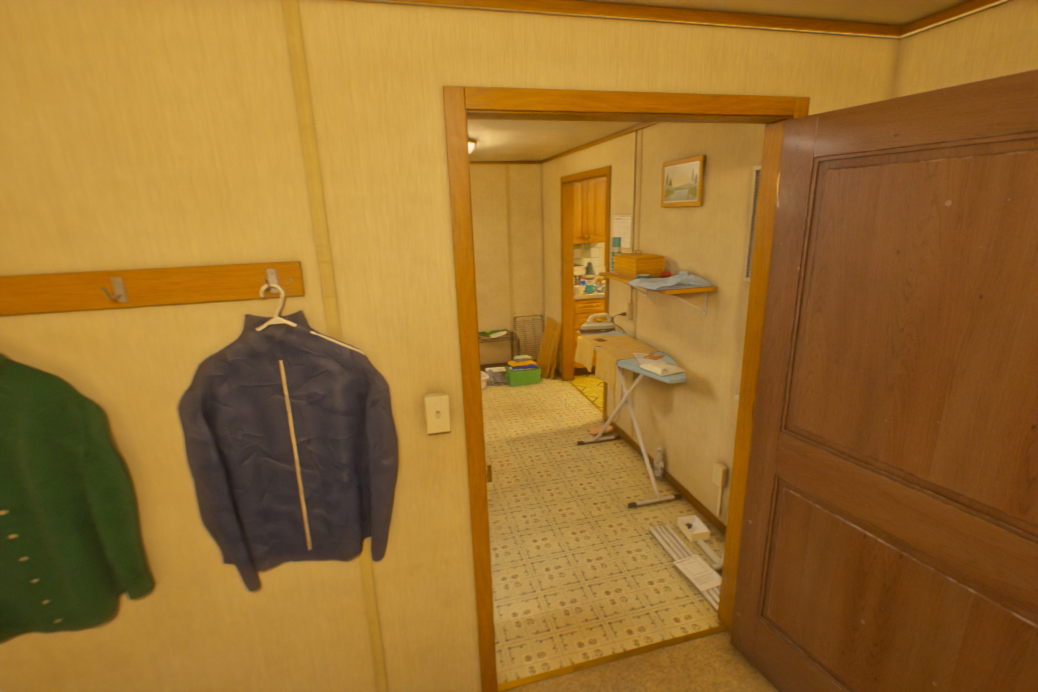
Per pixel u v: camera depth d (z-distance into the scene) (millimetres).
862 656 1476
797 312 1519
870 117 1254
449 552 1578
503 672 1902
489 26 1225
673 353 2990
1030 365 1040
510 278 5401
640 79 1353
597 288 5397
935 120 1130
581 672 1892
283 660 1524
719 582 2289
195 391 1213
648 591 2282
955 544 1208
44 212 1092
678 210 2795
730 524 1973
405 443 1446
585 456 3550
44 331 1148
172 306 1202
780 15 1387
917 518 1280
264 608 1464
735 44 1396
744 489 1868
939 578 1255
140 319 1192
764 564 1774
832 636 1560
